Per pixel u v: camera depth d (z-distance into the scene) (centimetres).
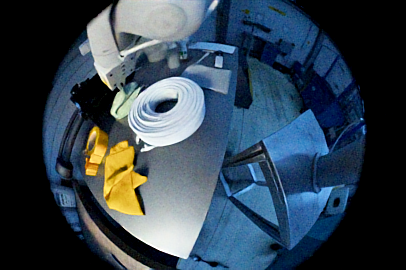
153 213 13.1
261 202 80.5
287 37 94.8
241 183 91.3
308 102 103.9
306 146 14.5
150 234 10.5
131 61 11.3
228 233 66.5
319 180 8.9
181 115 14.8
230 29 165.8
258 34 146.6
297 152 14.1
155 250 26.2
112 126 20.6
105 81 9.6
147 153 18.0
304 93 113.0
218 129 20.2
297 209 9.0
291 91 163.8
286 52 142.4
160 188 15.4
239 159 29.6
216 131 20.0
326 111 59.3
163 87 18.0
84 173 13.2
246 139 110.9
